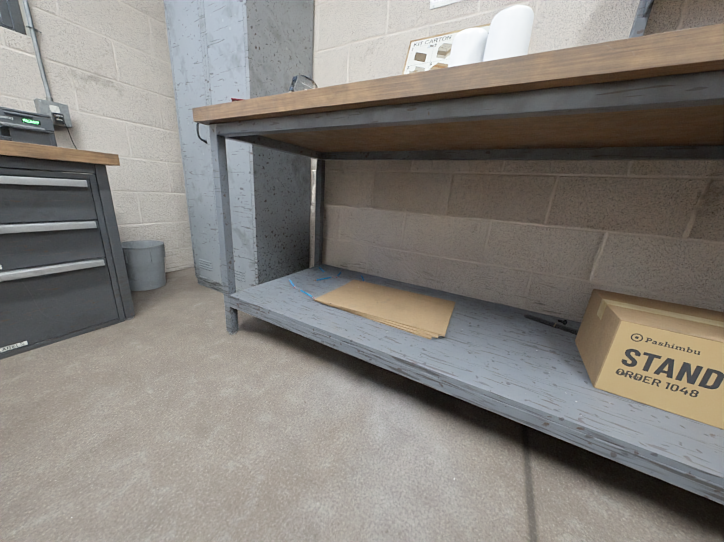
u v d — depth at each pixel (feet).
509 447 2.379
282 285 4.129
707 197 2.844
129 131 5.206
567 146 3.038
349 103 2.062
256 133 2.827
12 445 2.113
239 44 3.695
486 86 1.605
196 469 2.026
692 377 1.916
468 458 2.253
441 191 4.178
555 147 3.131
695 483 1.613
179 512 1.756
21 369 2.927
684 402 1.967
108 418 2.404
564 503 1.960
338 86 2.075
